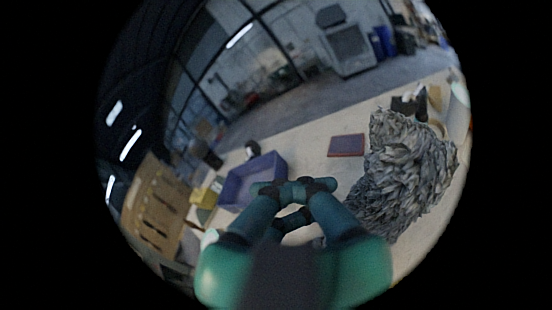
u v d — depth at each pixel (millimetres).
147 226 446
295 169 374
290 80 4676
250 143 580
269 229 79
